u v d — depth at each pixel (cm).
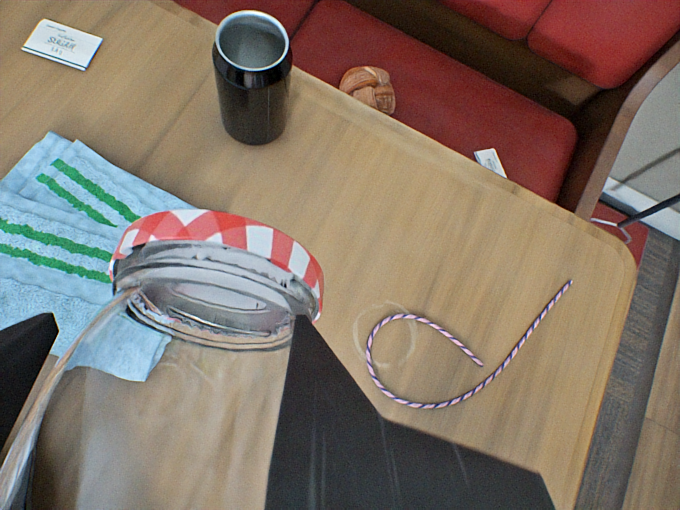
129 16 50.0
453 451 6.9
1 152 43.8
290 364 9.3
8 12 48.0
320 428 7.3
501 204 50.3
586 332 47.6
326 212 47.0
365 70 78.7
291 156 48.2
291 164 48.0
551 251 49.6
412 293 46.0
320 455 6.8
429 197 49.3
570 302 48.3
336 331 43.8
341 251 46.1
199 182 45.9
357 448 6.9
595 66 83.9
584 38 80.4
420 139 51.2
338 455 6.8
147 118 47.0
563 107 101.9
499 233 49.3
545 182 86.8
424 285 46.4
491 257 48.4
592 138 87.0
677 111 107.0
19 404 10.3
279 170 47.6
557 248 49.8
